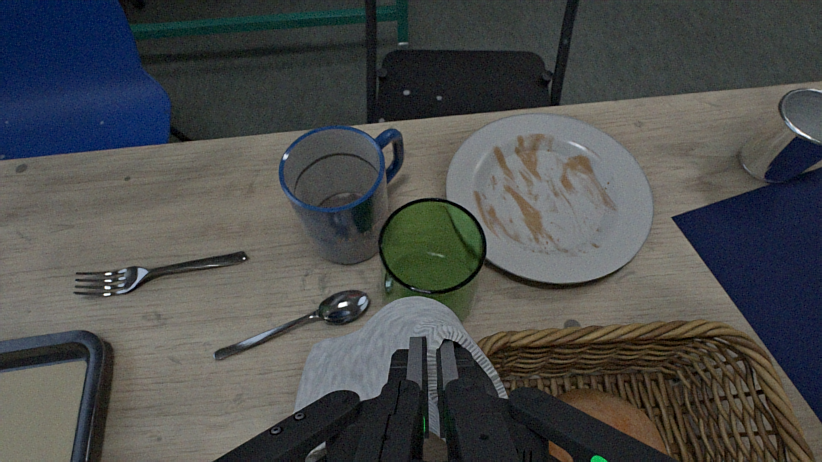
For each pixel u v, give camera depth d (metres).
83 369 0.356
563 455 0.271
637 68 1.508
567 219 0.398
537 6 1.673
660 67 1.506
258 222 0.415
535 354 0.298
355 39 1.631
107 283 0.393
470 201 0.397
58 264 0.404
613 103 0.463
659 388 0.330
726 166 0.422
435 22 1.655
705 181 0.416
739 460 0.280
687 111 0.454
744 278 0.371
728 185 0.413
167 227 0.417
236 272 0.393
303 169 0.358
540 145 0.431
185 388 0.349
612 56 1.539
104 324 0.376
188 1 1.774
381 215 0.351
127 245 0.410
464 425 0.104
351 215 0.315
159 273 0.395
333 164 0.377
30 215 0.429
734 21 1.593
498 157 0.427
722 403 0.298
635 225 0.379
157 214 0.424
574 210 0.401
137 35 1.401
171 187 0.437
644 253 0.385
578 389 0.308
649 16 1.623
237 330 0.369
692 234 0.391
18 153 0.859
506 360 0.303
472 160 0.417
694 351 0.300
